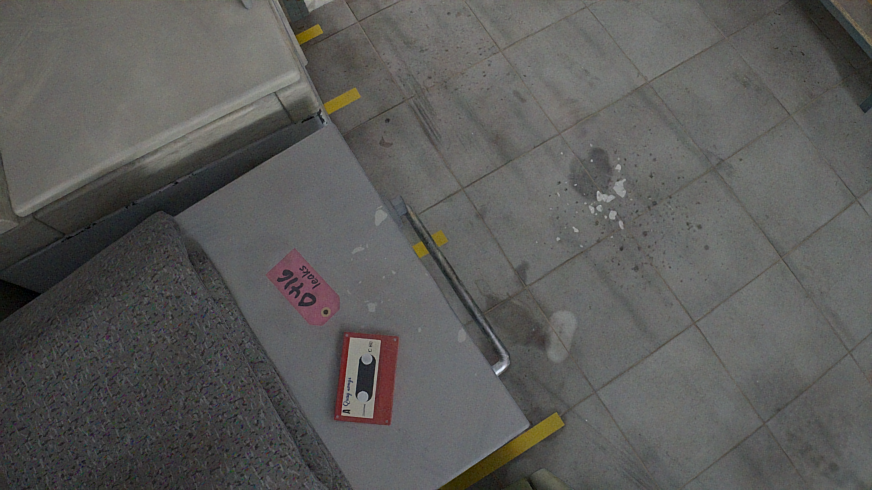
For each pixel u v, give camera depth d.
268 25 0.872
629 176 1.757
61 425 0.603
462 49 1.882
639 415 1.524
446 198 1.713
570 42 1.908
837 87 1.901
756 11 1.989
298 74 0.857
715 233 1.708
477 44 1.891
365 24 1.899
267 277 0.765
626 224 1.710
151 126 0.807
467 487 1.442
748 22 1.971
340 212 0.802
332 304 0.757
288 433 0.640
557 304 1.618
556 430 1.503
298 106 0.908
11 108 0.806
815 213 1.743
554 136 1.795
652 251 1.682
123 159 0.795
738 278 1.664
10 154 0.780
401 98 1.812
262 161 0.979
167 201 0.927
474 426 0.715
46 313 0.655
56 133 0.796
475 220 1.691
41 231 0.809
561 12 1.947
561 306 1.617
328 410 0.712
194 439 0.604
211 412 0.618
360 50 1.865
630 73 1.879
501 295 1.620
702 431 1.514
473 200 1.711
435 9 1.930
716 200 1.743
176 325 0.654
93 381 0.623
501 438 0.711
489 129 1.790
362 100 1.805
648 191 1.744
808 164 1.798
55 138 0.793
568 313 1.611
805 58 1.934
